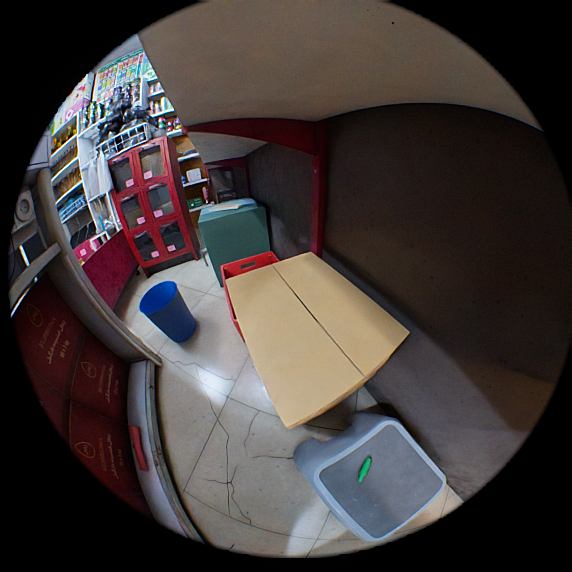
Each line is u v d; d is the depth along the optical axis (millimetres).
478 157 73
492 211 84
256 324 264
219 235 739
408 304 247
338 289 328
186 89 69
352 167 263
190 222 1178
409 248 219
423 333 223
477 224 109
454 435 115
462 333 150
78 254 766
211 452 257
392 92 87
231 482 180
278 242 824
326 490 108
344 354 216
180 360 524
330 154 298
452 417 138
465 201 114
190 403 387
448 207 139
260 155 674
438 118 89
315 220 412
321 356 214
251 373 514
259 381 490
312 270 384
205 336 636
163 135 584
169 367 488
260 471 228
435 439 160
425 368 221
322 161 314
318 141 284
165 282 591
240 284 351
